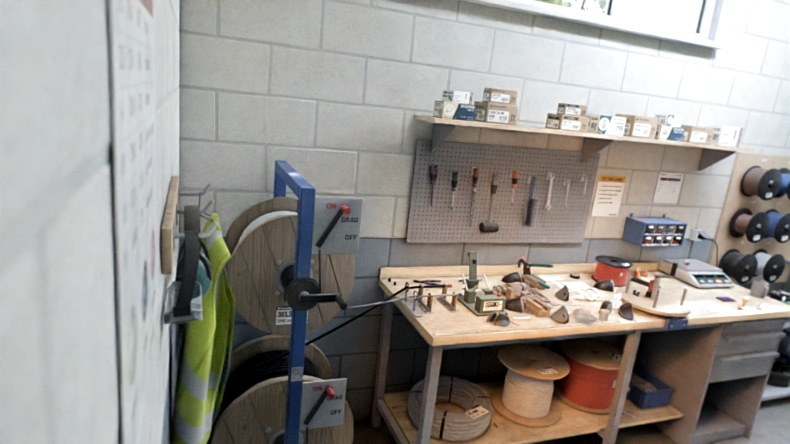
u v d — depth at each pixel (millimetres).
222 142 2381
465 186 2872
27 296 185
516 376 2931
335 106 2519
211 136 2356
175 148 1823
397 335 2995
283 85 2407
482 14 2658
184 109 2287
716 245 3489
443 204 2853
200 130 2332
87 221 292
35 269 200
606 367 2987
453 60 2667
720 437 3277
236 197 2466
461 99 2526
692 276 3316
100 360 336
